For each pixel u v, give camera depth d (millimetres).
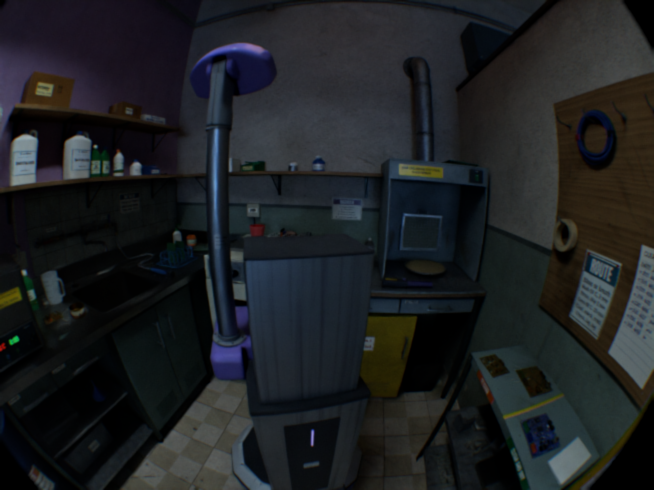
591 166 382
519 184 866
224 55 460
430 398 1314
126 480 448
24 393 198
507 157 958
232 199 1951
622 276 238
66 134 844
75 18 546
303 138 1783
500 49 783
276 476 477
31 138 526
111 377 820
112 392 702
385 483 714
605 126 271
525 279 782
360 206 1793
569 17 241
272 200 1896
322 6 1562
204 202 2000
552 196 624
